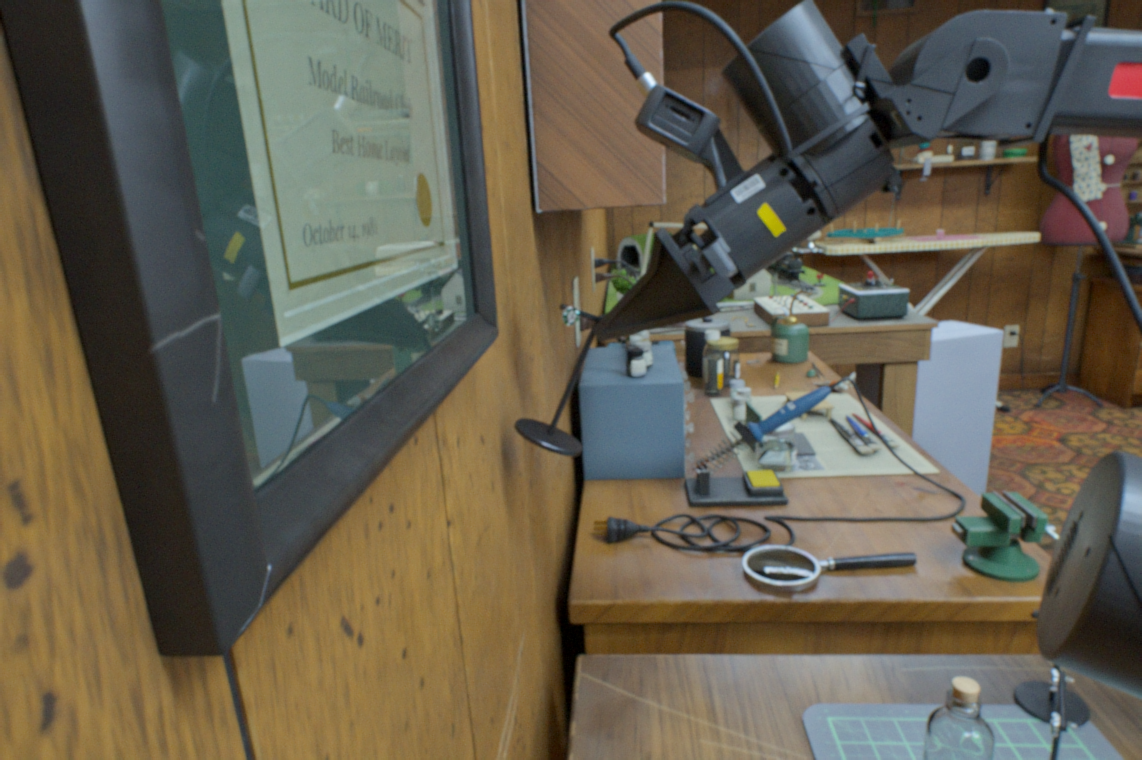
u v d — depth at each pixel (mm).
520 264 594
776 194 405
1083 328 3671
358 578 225
